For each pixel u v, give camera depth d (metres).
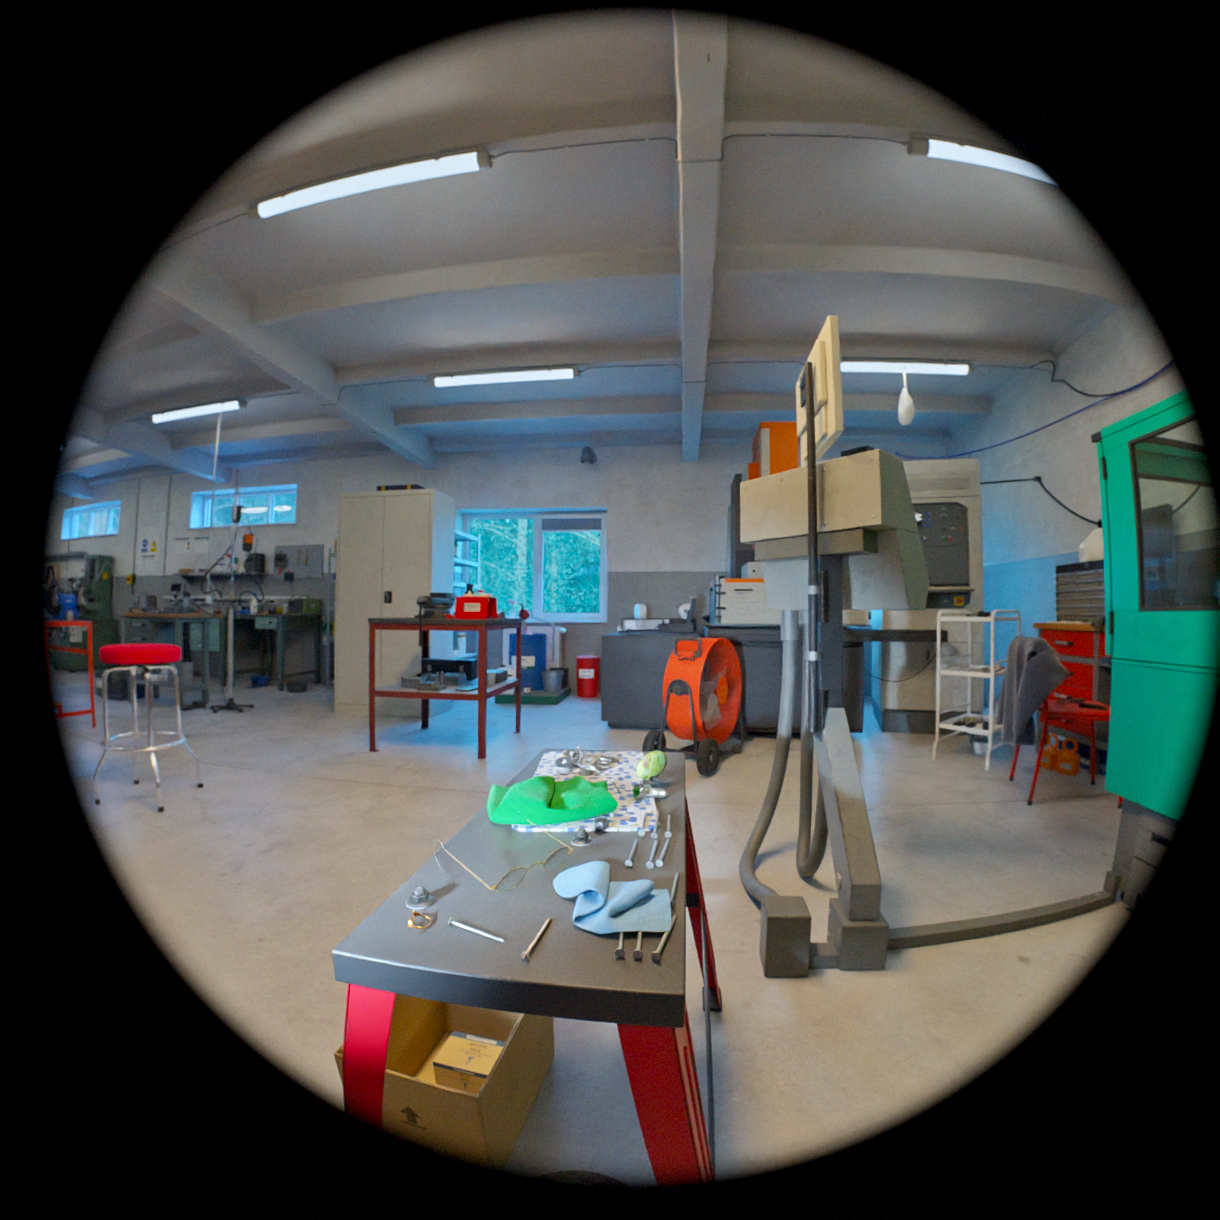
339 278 2.936
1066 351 3.370
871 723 4.103
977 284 2.890
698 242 2.347
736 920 1.438
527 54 1.600
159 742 3.003
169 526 6.373
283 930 1.272
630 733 3.784
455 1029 0.968
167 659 2.088
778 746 1.889
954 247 2.594
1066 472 3.501
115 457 5.444
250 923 1.277
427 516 4.279
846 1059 0.895
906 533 1.503
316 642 5.978
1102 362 2.997
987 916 1.304
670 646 3.797
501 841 0.670
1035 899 1.406
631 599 5.706
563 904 0.521
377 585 4.306
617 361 3.832
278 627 5.374
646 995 0.387
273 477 6.210
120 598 6.445
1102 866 1.524
